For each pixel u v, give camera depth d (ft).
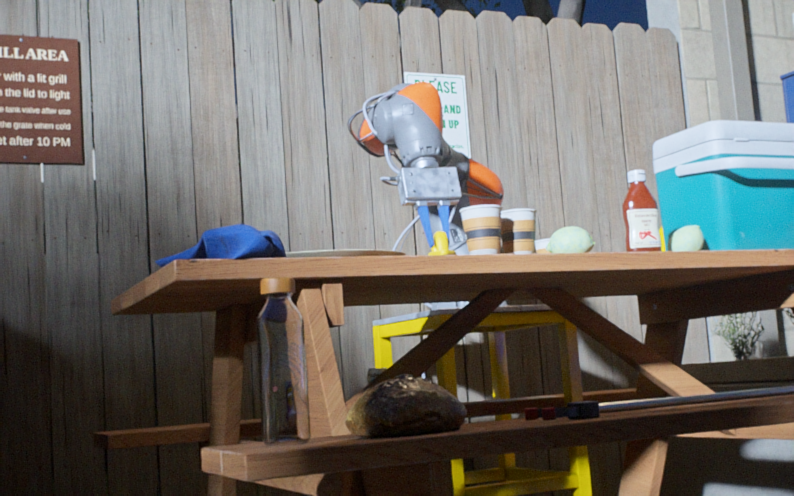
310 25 11.129
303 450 4.717
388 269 6.392
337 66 11.194
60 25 10.065
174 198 10.294
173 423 10.008
